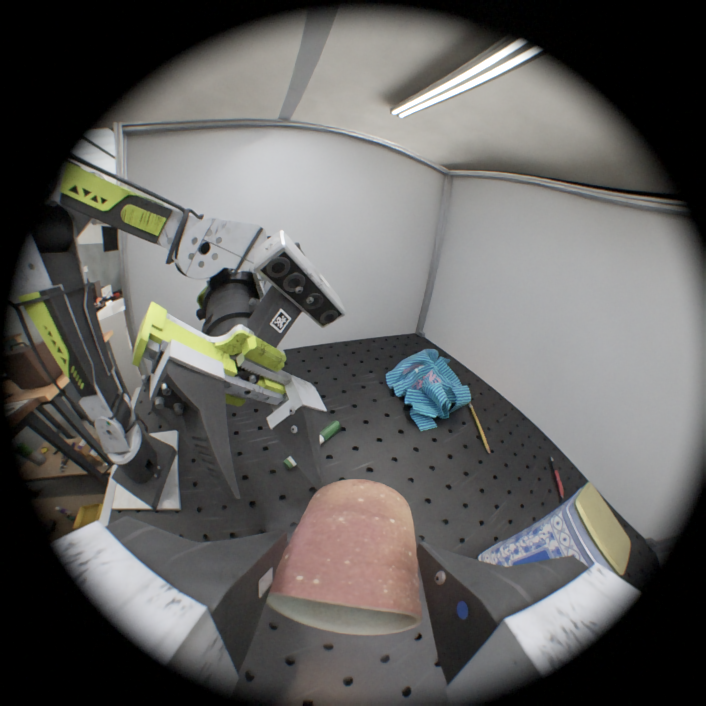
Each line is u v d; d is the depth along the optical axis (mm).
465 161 1505
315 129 278
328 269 573
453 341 741
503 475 341
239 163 266
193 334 106
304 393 182
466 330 682
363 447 391
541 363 454
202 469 268
